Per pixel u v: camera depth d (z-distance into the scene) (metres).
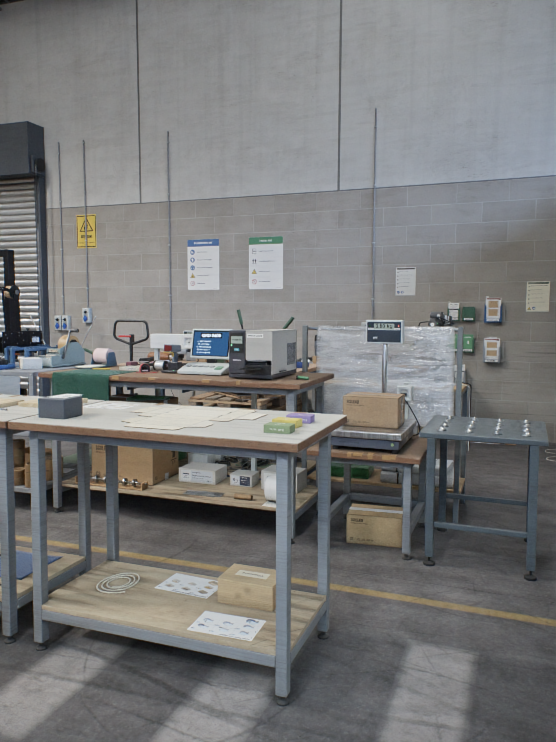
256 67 7.257
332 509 3.689
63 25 8.096
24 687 2.229
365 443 3.399
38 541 2.426
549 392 6.451
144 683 2.248
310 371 4.462
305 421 2.335
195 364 4.054
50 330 8.437
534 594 2.974
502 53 6.363
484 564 3.320
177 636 2.245
